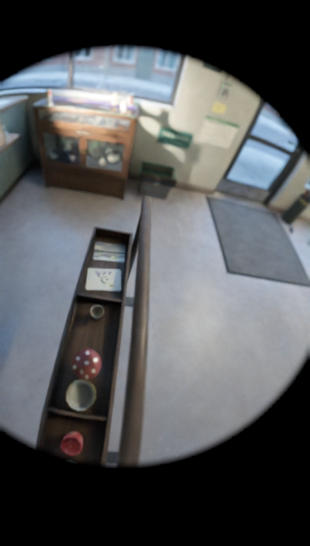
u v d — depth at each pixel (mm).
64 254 1711
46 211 2021
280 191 2456
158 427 1022
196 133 2045
